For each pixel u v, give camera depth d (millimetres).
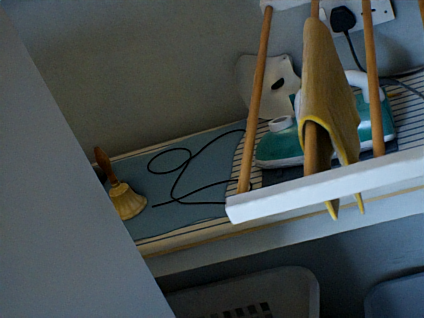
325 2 1819
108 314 1108
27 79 1082
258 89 1086
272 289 2198
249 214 875
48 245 1010
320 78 1045
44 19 1947
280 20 1888
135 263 1239
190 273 2304
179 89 2006
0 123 986
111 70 1999
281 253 2235
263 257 2248
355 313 2318
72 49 1980
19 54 1081
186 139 2016
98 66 1997
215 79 1982
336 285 2273
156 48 1956
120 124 2075
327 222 1663
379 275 2240
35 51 1993
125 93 2028
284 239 1697
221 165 1853
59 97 2053
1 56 1035
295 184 862
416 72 1857
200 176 1850
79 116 2075
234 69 1964
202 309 2258
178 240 1690
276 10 1310
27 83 1079
